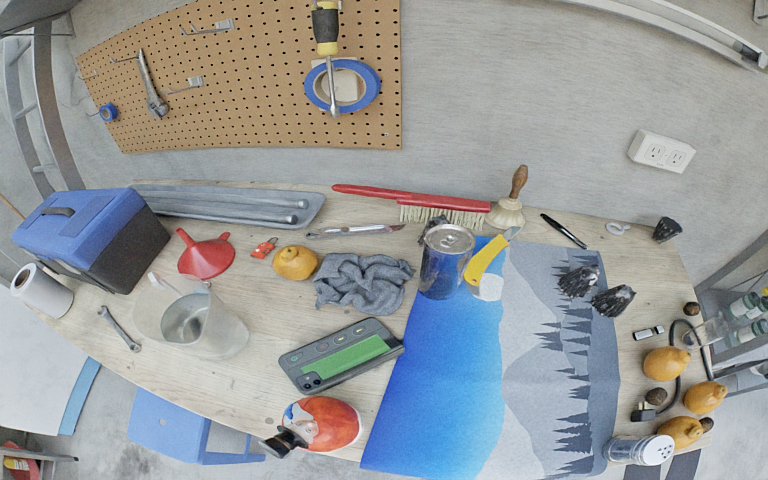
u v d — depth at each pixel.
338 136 0.533
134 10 0.265
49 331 0.737
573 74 0.345
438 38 0.345
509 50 0.339
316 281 0.460
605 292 0.412
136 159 0.705
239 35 0.344
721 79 0.229
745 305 0.515
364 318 0.435
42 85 0.321
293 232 0.571
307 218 0.597
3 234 0.715
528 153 0.509
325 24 0.275
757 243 0.472
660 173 0.452
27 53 0.266
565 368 0.355
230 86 0.448
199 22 0.311
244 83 0.441
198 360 0.372
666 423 0.237
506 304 0.442
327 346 0.388
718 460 0.468
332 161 0.621
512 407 0.320
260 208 0.626
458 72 0.396
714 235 0.531
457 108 0.459
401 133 0.506
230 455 0.632
